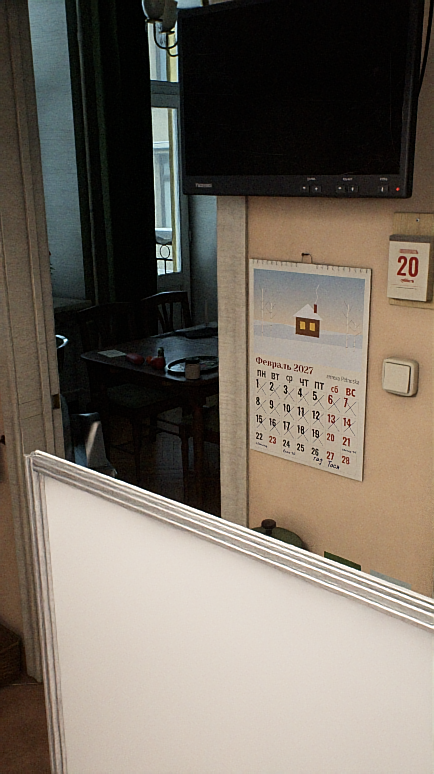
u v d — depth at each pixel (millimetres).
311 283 1553
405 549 1552
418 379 1446
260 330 1671
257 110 1312
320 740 871
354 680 817
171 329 4937
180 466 4575
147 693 1078
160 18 4009
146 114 5157
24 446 2452
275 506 1767
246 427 1763
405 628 758
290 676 880
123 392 4431
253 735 947
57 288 5426
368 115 1177
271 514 1781
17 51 2180
